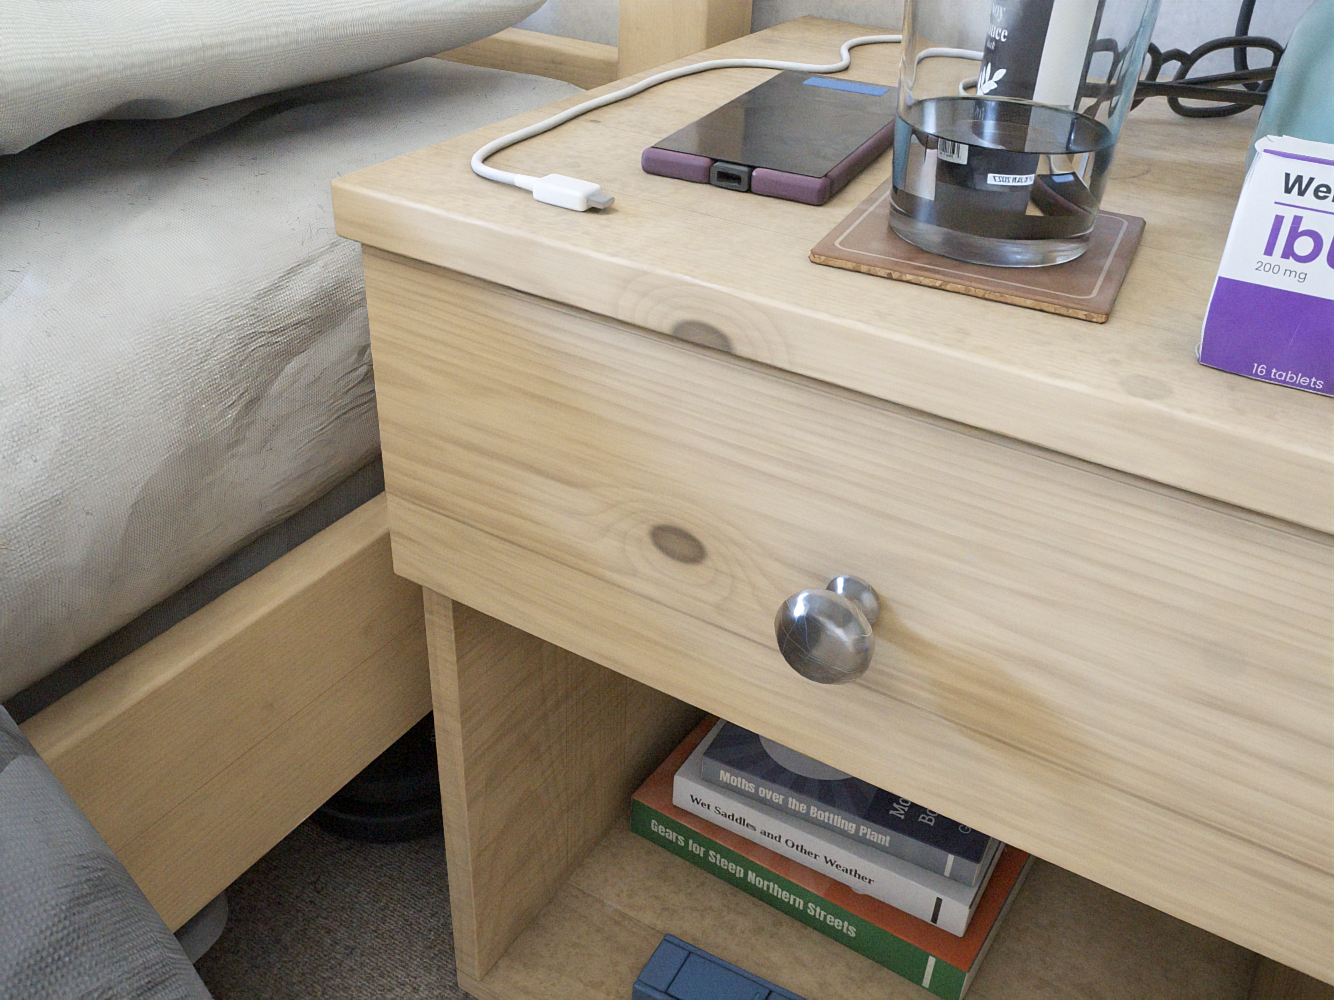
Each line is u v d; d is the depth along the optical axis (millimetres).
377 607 602
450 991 782
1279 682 344
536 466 462
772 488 407
